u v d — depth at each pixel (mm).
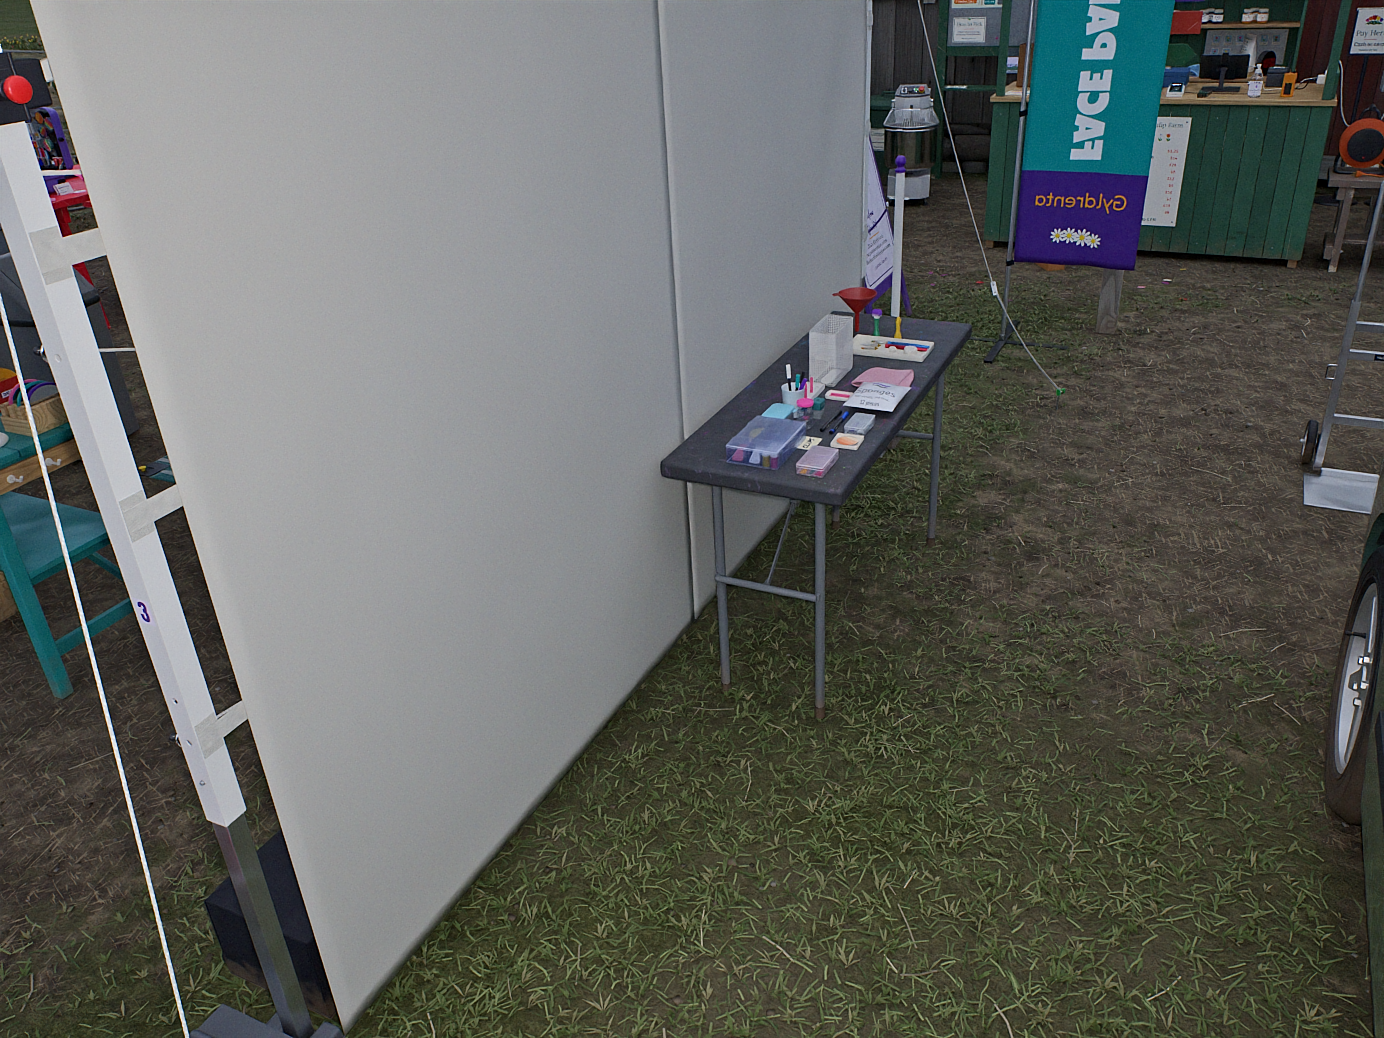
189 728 1563
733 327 3008
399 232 1756
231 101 1428
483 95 1887
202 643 3360
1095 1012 2087
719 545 2788
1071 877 2357
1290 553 3509
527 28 1966
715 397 2979
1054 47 4694
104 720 3043
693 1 2502
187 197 1395
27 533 3191
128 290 1343
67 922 2408
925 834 2513
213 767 1605
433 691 2042
